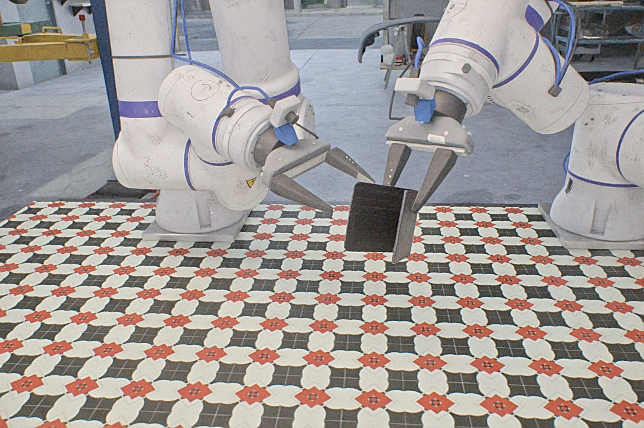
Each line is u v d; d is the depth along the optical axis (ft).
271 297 3.153
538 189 11.316
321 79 24.205
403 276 3.335
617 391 2.380
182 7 3.111
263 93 2.429
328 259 3.561
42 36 13.199
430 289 3.190
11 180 12.683
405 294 3.147
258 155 2.503
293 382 2.485
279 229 4.006
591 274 3.301
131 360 2.659
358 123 16.784
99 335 2.855
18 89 23.665
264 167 2.361
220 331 2.861
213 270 3.464
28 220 4.277
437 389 2.420
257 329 2.869
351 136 15.437
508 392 2.391
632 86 3.557
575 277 3.273
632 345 2.668
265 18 3.083
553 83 2.470
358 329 2.846
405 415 2.282
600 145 3.421
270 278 3.354
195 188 3.054
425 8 32.277
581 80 2.570
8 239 3.966
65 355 2.708
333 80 23.893
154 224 4.009
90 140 15.749
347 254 3.618
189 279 3.368
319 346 2.723
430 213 4.205
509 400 2.346
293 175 2.438
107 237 3.954
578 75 2.572
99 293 3.242
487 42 2.262
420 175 12.289
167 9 2.873
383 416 2.280
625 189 3.493
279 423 2.258
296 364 2.601
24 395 2.451
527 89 2.469
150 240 3.885
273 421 2.269
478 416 2.266
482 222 4.029
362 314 2.971
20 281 3.398
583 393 2.374
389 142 2.442
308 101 3.673
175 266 3.526
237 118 2.497
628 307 2.969
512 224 3.984
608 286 3.171
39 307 3.118
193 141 2.758
